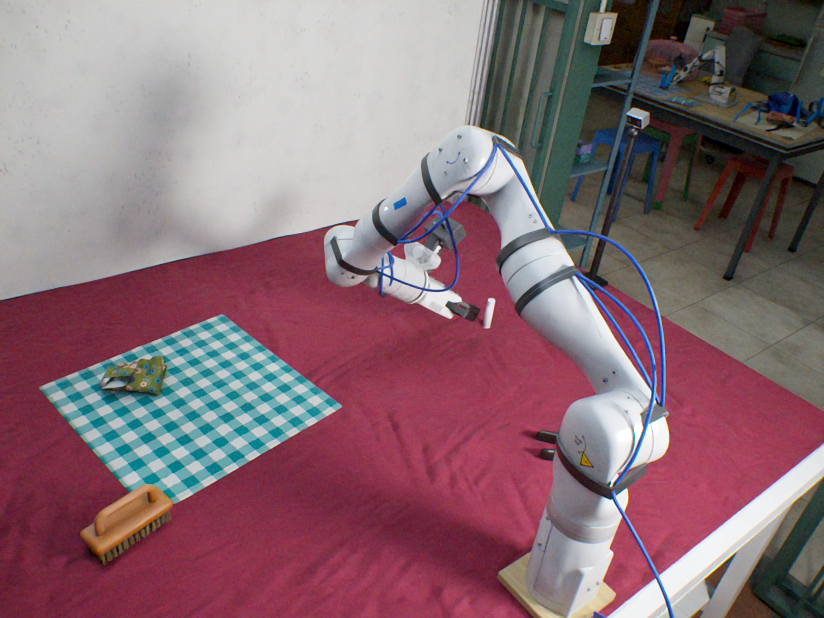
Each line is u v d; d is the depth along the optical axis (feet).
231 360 4.370
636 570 3.355
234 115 5.016
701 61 12.153
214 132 4.992
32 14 3.957
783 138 10.640
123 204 4.839
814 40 15.161
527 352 4.789
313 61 5.195
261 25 4.811
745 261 12.549
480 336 4.892
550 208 7.710
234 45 4.763
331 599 3.054
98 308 4.689
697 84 13.067
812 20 16.975
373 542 3.331
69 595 2.938
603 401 2.606
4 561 3.038
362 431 3.963
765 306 11.223
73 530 3.208
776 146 10.495
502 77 7.510
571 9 6.414
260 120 5.165
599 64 20.279
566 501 2.771
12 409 3.814
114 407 3.909
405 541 3.356
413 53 5.723
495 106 7.702
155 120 4.691
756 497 3.852
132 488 3.445
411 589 3.138
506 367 4.619
